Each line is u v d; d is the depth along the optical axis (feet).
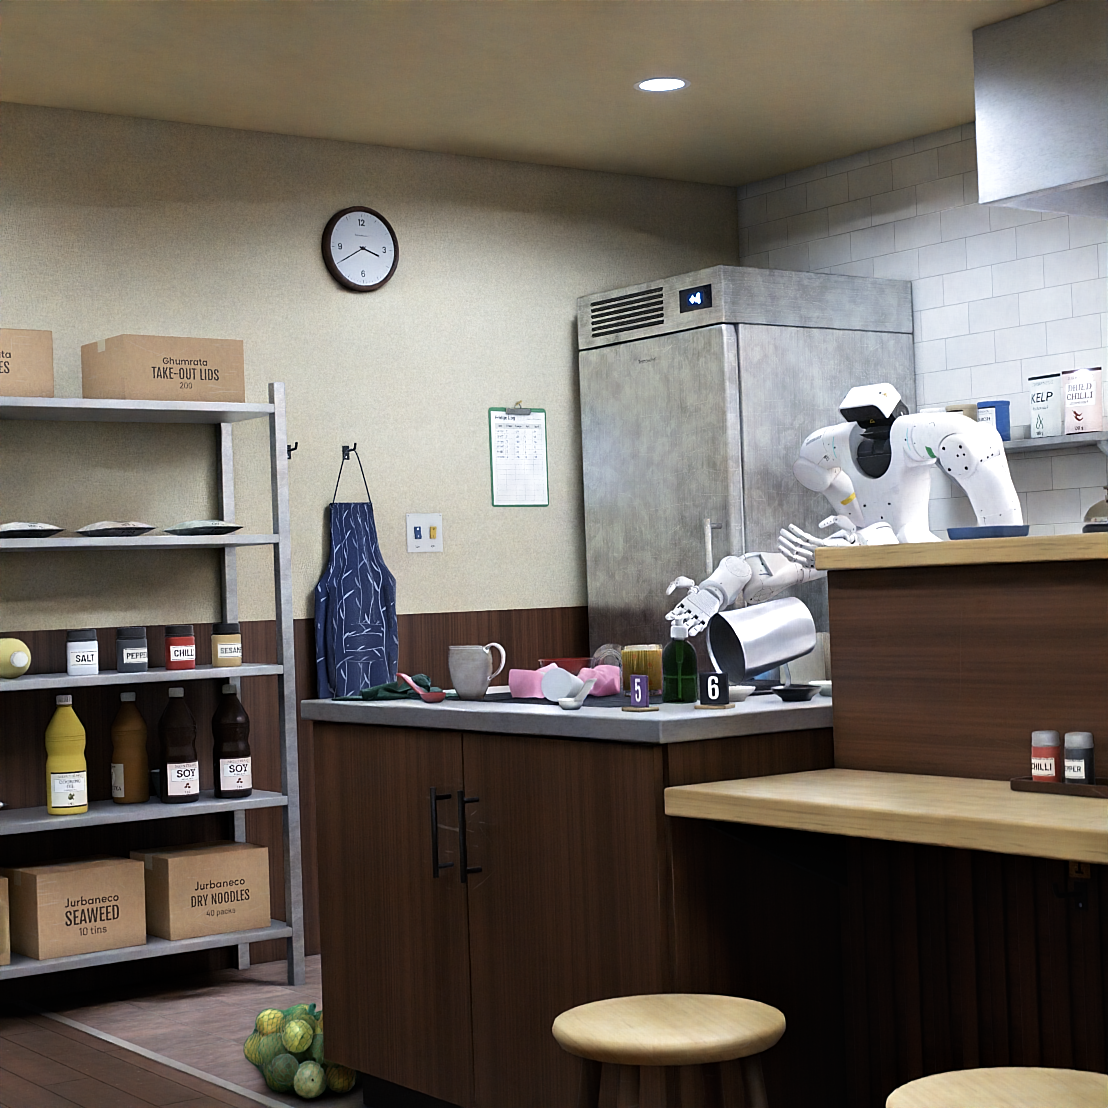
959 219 20.307
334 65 17.114
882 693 10.954
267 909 18.026
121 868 17.225
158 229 18.766
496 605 20.867
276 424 18.047
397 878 12.790
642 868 10.742
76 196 18.298
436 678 20.398
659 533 20.134
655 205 22.329
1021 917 10.152
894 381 20.641
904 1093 7.721
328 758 13.485
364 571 19.688
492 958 11.926
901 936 10.872
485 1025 12.000
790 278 19.834
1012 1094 7.619
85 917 17.008
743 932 10.917
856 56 17.444
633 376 20.429
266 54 16.688
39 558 17.963
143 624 18.531
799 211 22.212
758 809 9.929
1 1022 16.841
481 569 20.772
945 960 10.579
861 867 11.079
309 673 19.537
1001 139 16.443
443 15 15.741
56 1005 17.470
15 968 16.450
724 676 11.201
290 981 17.996
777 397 19.672
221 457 18.916
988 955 10.370
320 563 19.654
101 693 18.263
